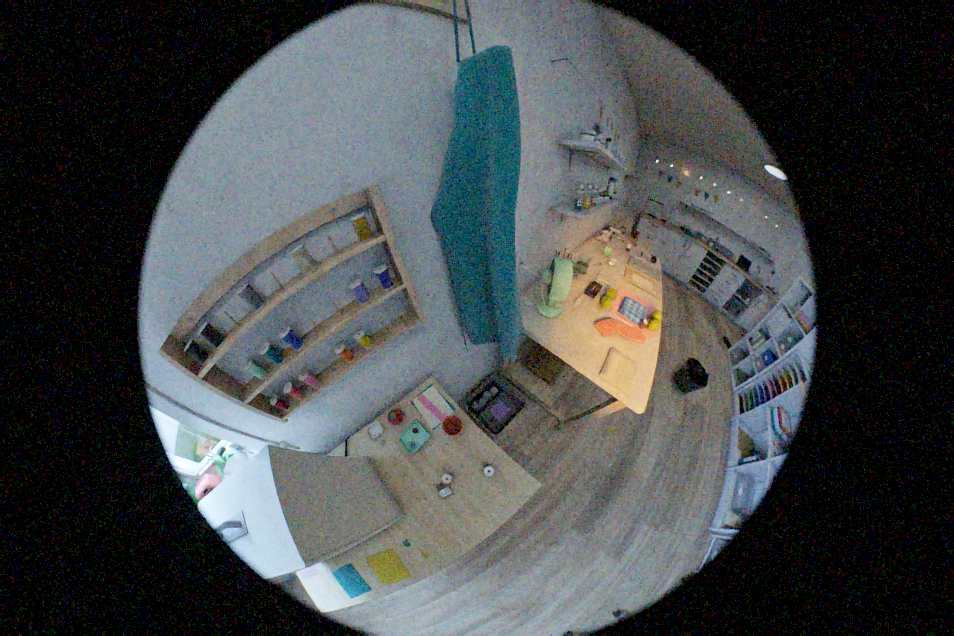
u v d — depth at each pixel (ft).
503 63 0.275
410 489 1.121
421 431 1.532
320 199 0.552
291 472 0.446
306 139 0.328
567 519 1.879
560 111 1.077
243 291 0.379
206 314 0.264
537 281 2.837
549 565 1.183
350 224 0.738
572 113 1.180
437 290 1.494
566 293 1.822
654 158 4.920
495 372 4.188
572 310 2.335
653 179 5.804
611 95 1.285
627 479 2.126
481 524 0.896
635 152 4.772
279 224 0.459
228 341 0.345
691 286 5.994
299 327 0.764
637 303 2.233
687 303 5.541
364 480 0.957
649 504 1.499
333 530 0.348
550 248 2.707
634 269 3.068
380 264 1.004
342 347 0.967
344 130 0.418
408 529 0.830
